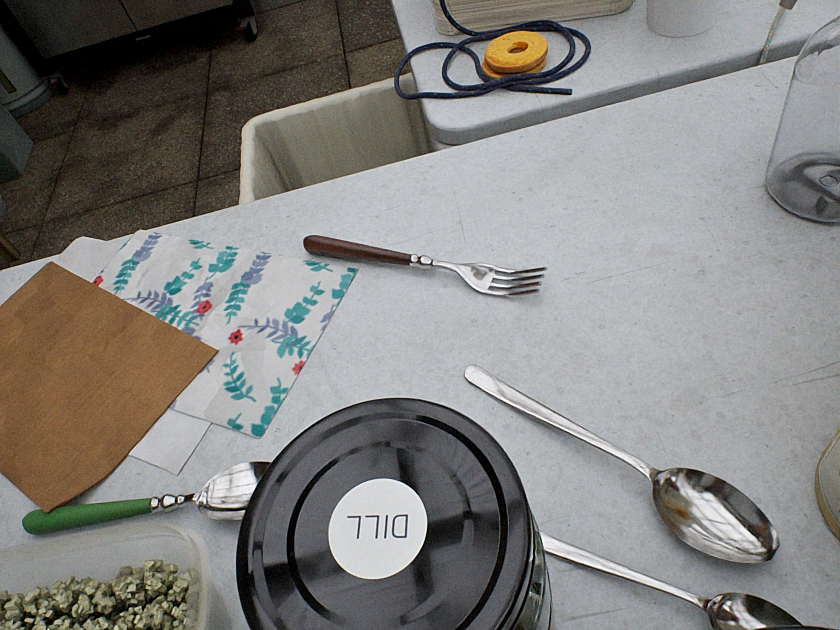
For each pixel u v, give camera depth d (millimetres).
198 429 414
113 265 533
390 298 452
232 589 345
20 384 469
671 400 362
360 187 536
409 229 492
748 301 391
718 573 302
